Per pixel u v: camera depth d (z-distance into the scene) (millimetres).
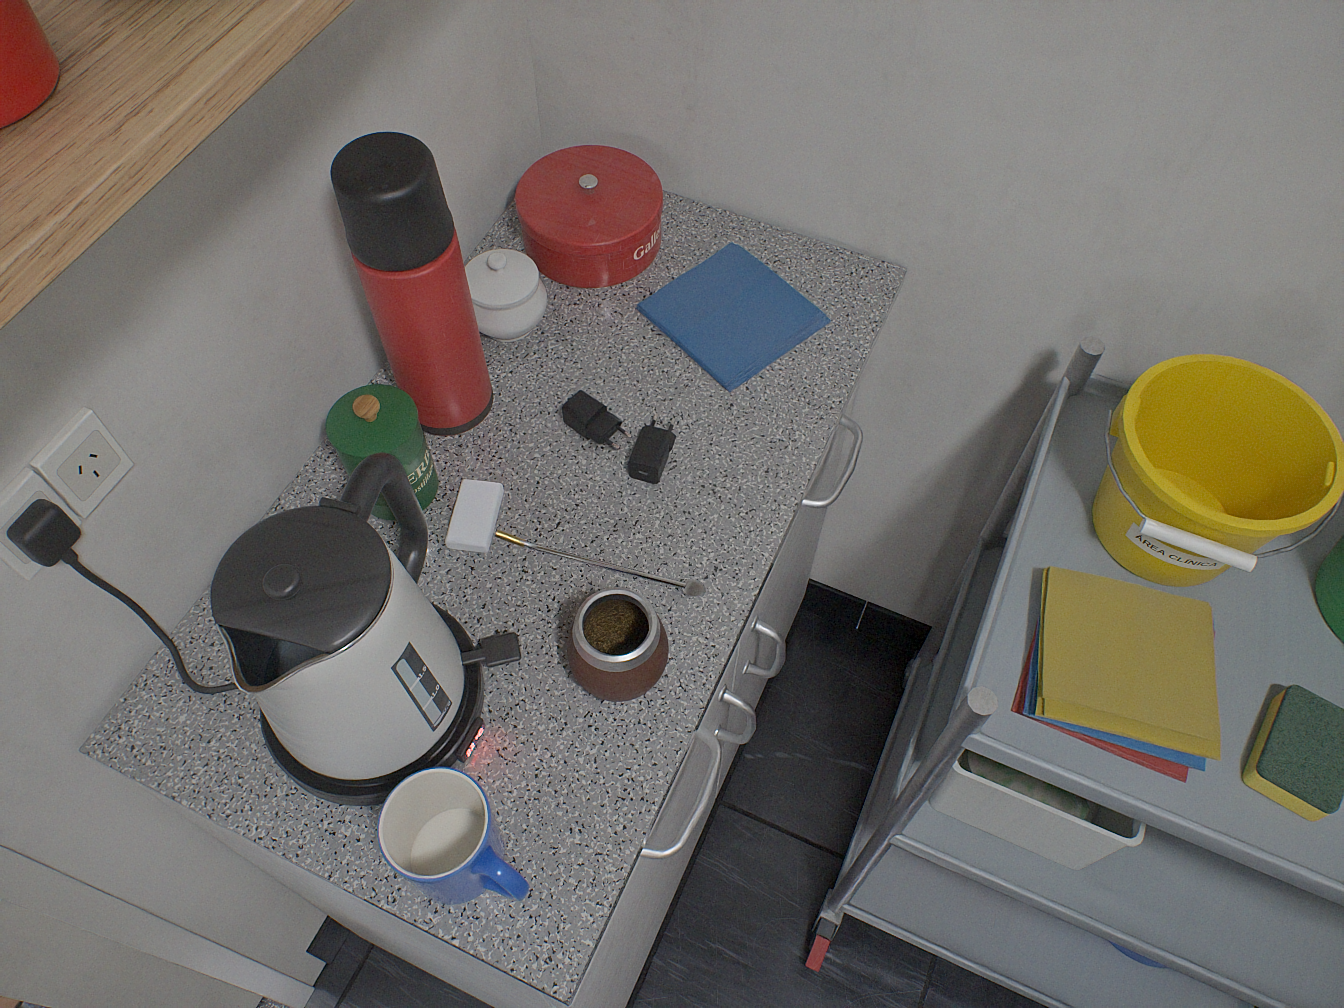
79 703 845
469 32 1016
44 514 703
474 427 1019
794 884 1635
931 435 1367
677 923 1602
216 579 680
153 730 849
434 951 1023
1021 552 973
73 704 838
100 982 1120
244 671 663
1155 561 922
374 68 900
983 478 1392
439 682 783
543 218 1081
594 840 806
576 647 805
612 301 1111
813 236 1180
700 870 1645
